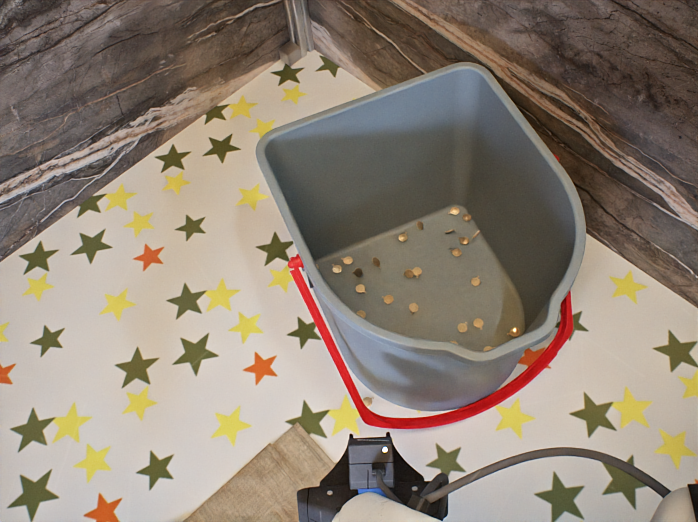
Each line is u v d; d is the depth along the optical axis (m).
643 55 0.719
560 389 0.876
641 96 0.757
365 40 1.087
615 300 0.938
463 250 0.988
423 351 0.641
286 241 1.017
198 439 0.867
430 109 0.854
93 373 0.922
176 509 0.824
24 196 0.985
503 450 0.840
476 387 0.798
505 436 0.849
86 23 0.893
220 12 1.050
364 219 0.965
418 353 0.673
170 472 0.848
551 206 0.767
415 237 1.003
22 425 0.889
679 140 0.759
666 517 0.307
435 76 0.817
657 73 0.721
